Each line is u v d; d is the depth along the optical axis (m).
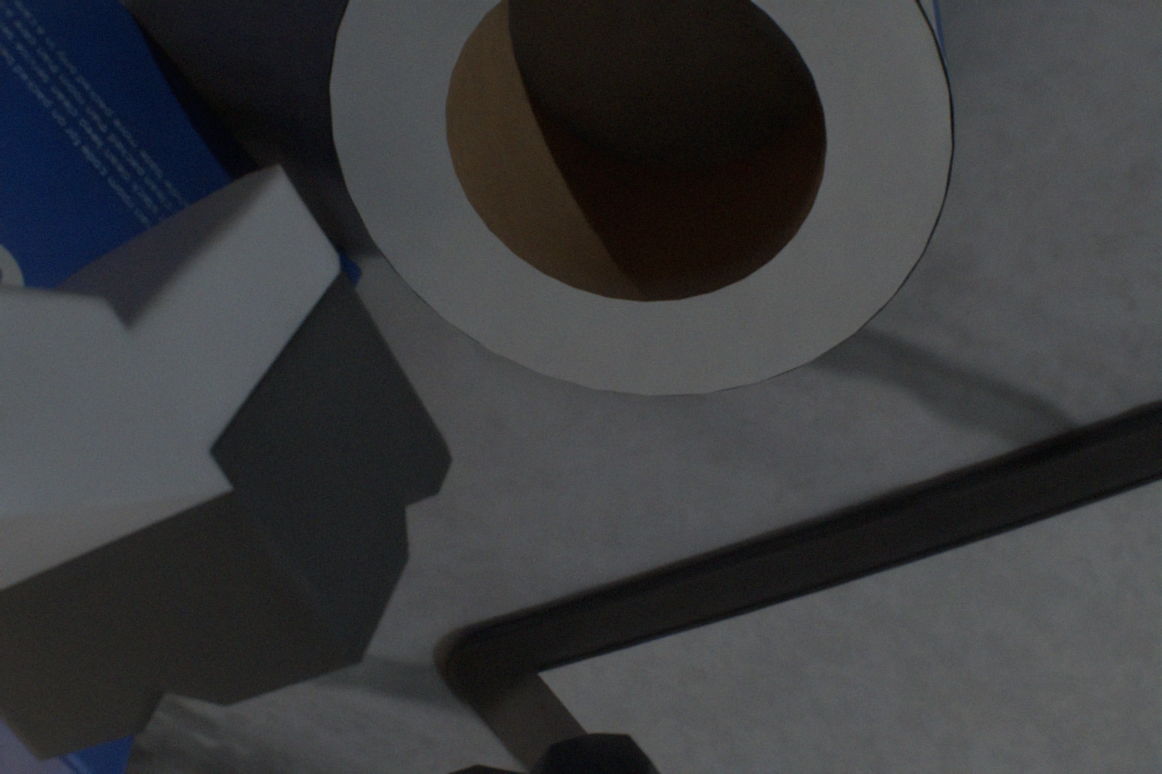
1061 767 0.225
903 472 0.199
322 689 0.252
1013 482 0.193
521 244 0.154
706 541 0.214
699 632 0.219
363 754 0.262
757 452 0.202
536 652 0.230
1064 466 0.189
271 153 0.185
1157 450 0.185
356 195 0.151
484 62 0.158
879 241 0.143
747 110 0.170
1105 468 0.188
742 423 0.199
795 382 0.193
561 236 0.160
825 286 0.148
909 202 0.140
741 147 0.173
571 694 0.233
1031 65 0.159
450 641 0.237
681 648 0.222
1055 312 0.179
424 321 0.198
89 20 0.166
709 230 0.162
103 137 0.160
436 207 0.151
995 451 0.194
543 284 0.154
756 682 0.224
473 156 0.153
